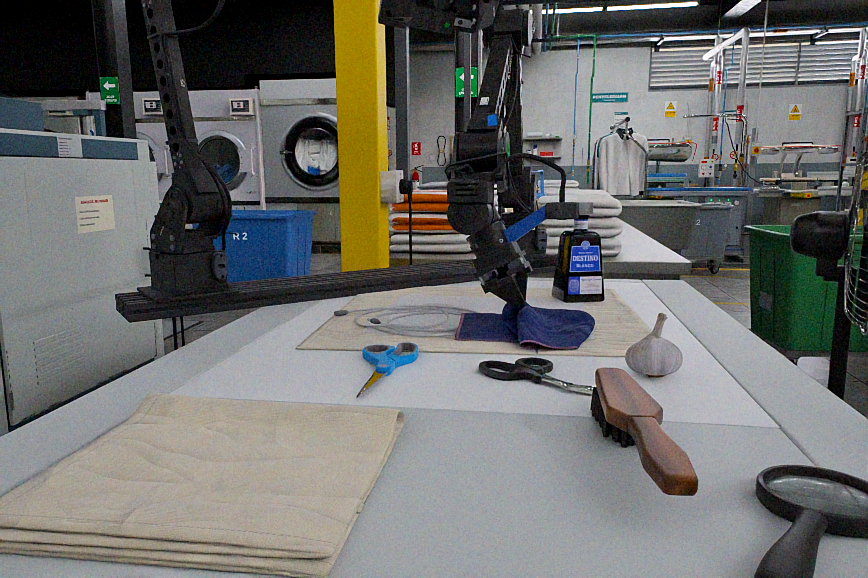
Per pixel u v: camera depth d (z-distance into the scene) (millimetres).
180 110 1085
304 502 467
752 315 3941
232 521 437
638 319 1064
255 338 967
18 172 2622
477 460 556
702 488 507
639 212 4652
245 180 9398
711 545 431
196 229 1177
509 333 965
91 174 3041
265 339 963
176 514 447
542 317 974
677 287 1361
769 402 692
